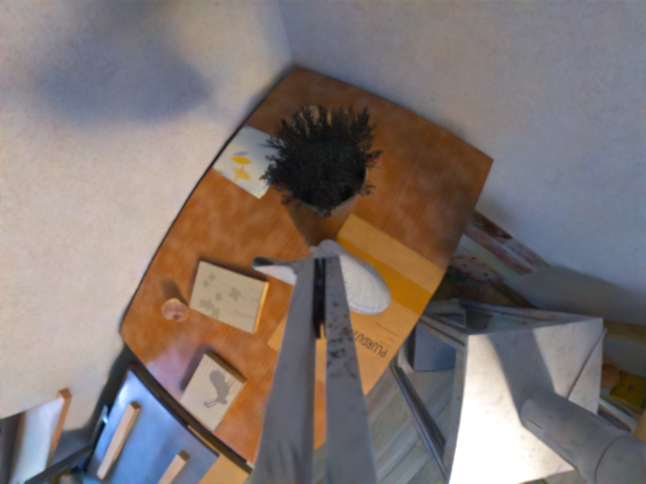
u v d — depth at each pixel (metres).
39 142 0.187
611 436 0.148
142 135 0.327
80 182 0.266
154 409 0.397
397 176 0.438
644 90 0.136
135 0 0.187
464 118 0.403
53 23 0.133
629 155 0.203
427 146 0.441
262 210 0.461
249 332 0.400
